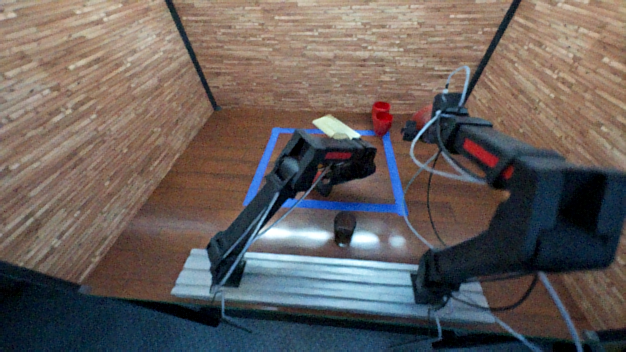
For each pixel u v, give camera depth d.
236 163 0.925
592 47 0.545
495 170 0.289
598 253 0.217
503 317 0.535
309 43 0.937
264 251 0.660
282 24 0.892
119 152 0.696
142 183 0.784
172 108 0.911
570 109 0.588
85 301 1.394
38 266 0.518
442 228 0.699
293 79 1.064
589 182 0.223
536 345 1.195
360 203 0.771
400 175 0.857
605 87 0.515
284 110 1.202
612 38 0.507
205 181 0.860
